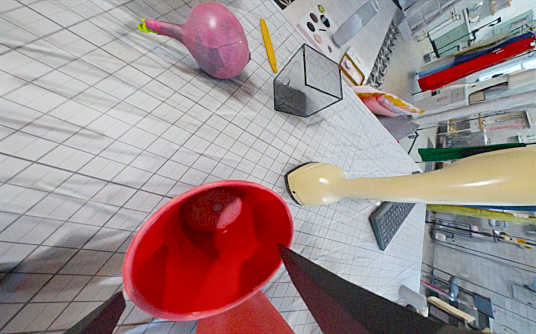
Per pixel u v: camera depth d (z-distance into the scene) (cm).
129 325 12.5
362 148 36.1
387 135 44.9
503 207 173.2
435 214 389.1
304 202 21.1
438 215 386.5
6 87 10.4
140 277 6.6
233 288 9.1
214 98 18.1
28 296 10.1
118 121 13.3
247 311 12.7
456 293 248.9
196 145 16.6
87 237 11.7
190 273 9.5
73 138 11.8
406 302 41.2
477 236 295.3
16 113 10.5
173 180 15.1
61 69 11.9
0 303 9.6
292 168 23.7
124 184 13.2
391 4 357.2
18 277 10.0
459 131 437.8
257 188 10.3
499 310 256.0
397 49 349.8
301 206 23.9
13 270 9.9
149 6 15.4
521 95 217.3
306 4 179.3
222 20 12.2
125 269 6.1
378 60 281.2
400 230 43.5
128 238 13.0
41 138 11.0
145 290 6.6
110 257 12.3
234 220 17.3
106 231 12.3
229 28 12.6
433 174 12.1
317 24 116.1
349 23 110.0
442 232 362.5
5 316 9.6
